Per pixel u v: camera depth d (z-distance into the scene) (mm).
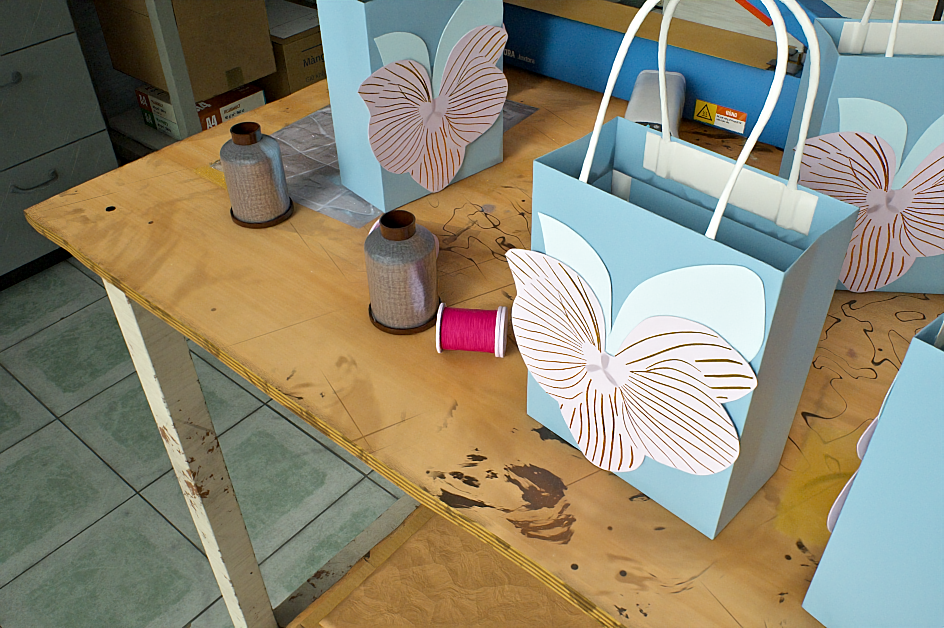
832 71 480
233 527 926
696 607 383
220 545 921
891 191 515
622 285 374
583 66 814
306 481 1536
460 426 477
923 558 314
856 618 356
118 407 1697
